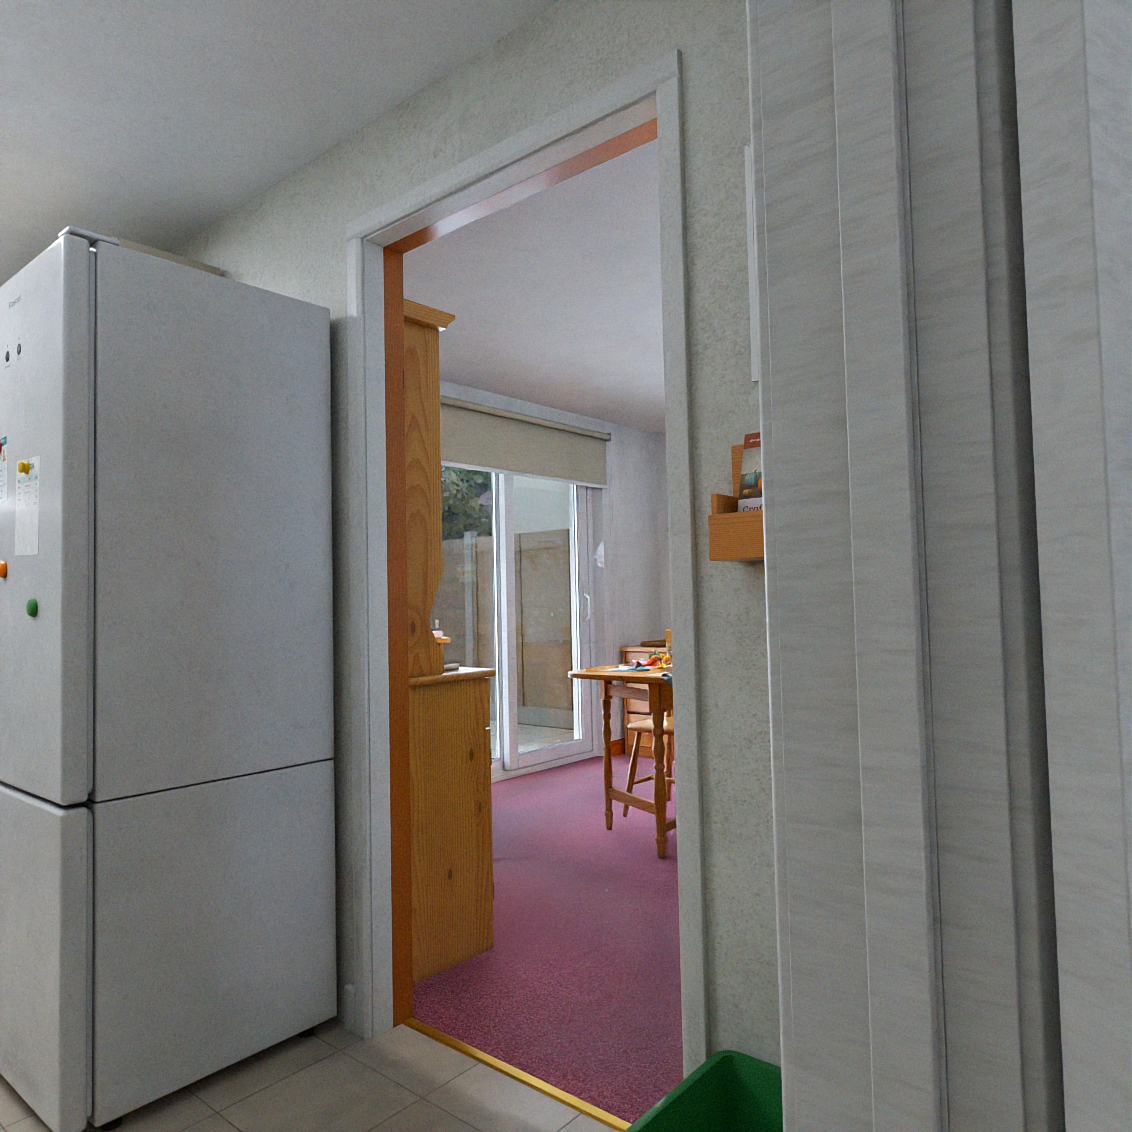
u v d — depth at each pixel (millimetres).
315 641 2072
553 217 2656
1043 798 408
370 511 2092
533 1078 1834
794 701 481
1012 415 414
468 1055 1938
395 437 2164
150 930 1737
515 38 1776
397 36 1792
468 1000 2205
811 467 477
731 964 1398
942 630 429
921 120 441
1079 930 380
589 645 5618
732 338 1420
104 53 1826
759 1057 1362
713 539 1326
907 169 445
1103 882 370
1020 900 408
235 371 1941
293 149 2227
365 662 2066
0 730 1870
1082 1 379
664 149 1501
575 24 1666
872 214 445
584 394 4955
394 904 2094
